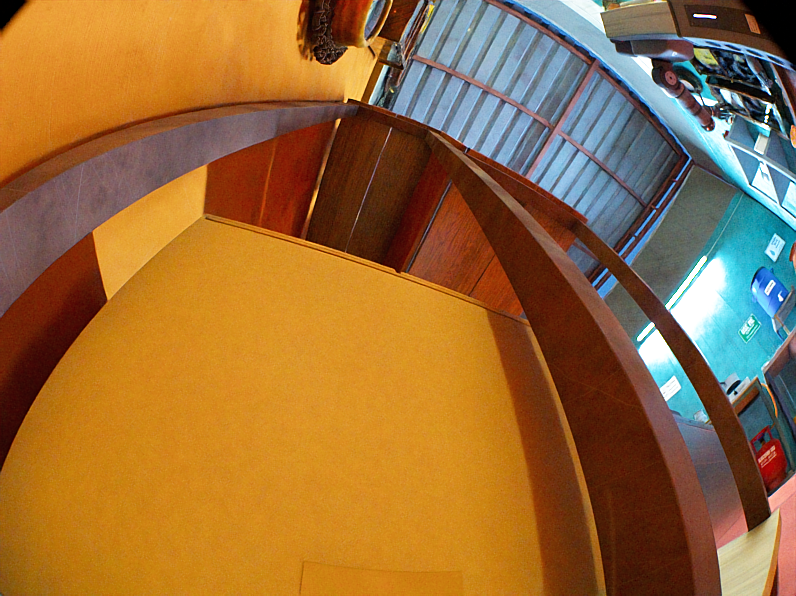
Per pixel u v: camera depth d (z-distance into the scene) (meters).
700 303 1.778
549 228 0.583
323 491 0.081
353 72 0.644
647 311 0.338
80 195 0.066
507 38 1.664
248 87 0.230
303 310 0.131
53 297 0.102
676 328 0.282
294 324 0.123
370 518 0.079
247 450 0.080
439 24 1.668
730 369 1.351
